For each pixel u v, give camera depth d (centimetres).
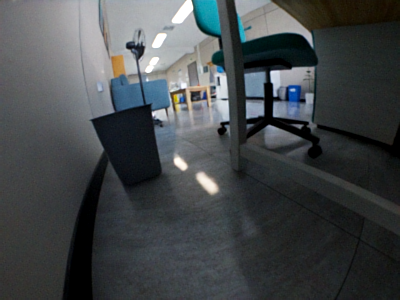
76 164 31.5
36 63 13.6
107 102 121.0
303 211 25.9
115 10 181.9
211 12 51.5
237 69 32.3
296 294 11.6
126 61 524.3
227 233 25.2
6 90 7.2
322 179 21.3
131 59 570.4
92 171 43.0
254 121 69.7
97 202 35.8
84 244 19.3
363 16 20.9
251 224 26.2
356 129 54.3
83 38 46.8
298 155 49.5
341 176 32.5
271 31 259.4
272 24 245.6
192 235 25.7
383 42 21.8
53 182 18.3
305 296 10.7
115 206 35.0
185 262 20.3
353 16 24.4
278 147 58.8
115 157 38.4
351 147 47.7
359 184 26.7
